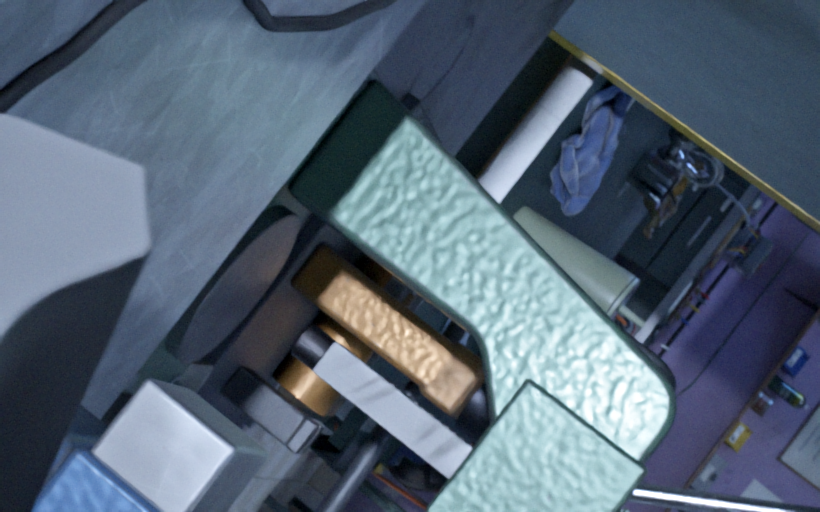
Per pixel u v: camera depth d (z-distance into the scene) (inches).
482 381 58.97
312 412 239.28
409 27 53.85
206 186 33.29
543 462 45.05
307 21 31.52
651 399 45.34
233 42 29.62
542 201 98.60
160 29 26.67
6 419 4.42
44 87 24.55
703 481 296.62
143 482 27.64
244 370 60.74
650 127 117.55
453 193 46.68
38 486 5.09
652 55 73.55
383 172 46.98
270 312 59.61
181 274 35.54
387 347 58.26
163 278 34.71
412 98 58.50
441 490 45.29
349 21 33.33
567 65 87.75
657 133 122.85
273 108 33.67
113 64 26.03
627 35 73.46
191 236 34.49
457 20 58.08
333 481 310.24
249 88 31.78
